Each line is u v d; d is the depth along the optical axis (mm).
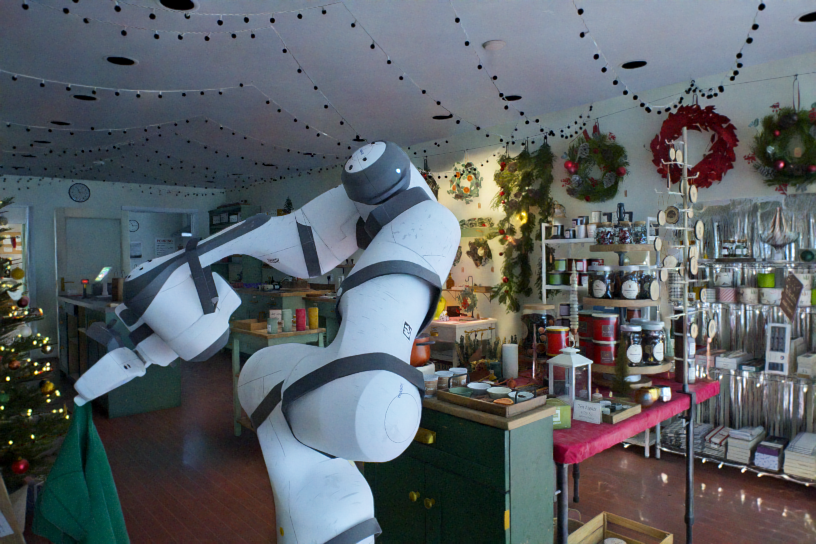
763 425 3318
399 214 722
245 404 648
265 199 8038
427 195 746
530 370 2652
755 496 2890
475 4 2479
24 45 2837
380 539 1908
